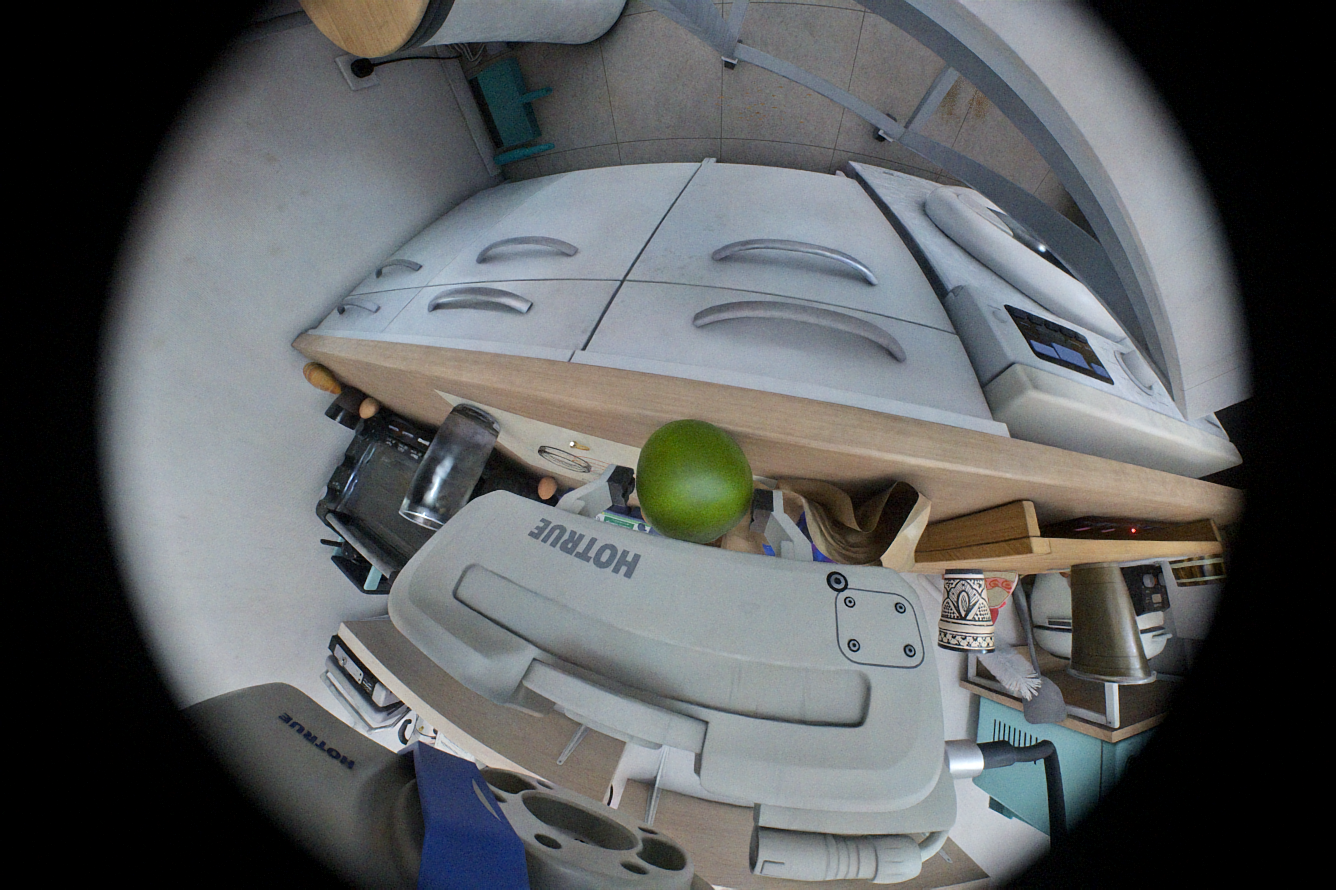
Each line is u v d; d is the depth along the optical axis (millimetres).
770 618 72
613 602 78
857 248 317
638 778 391
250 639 216
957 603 267
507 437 365
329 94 235
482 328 278
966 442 152
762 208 390
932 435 159
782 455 188
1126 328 81
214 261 174
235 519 241
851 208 397
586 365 212
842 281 275
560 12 259
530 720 414
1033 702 203
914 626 61
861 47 332
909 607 67
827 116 489
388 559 351
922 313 244
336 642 361
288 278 310
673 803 336
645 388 196
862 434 165
